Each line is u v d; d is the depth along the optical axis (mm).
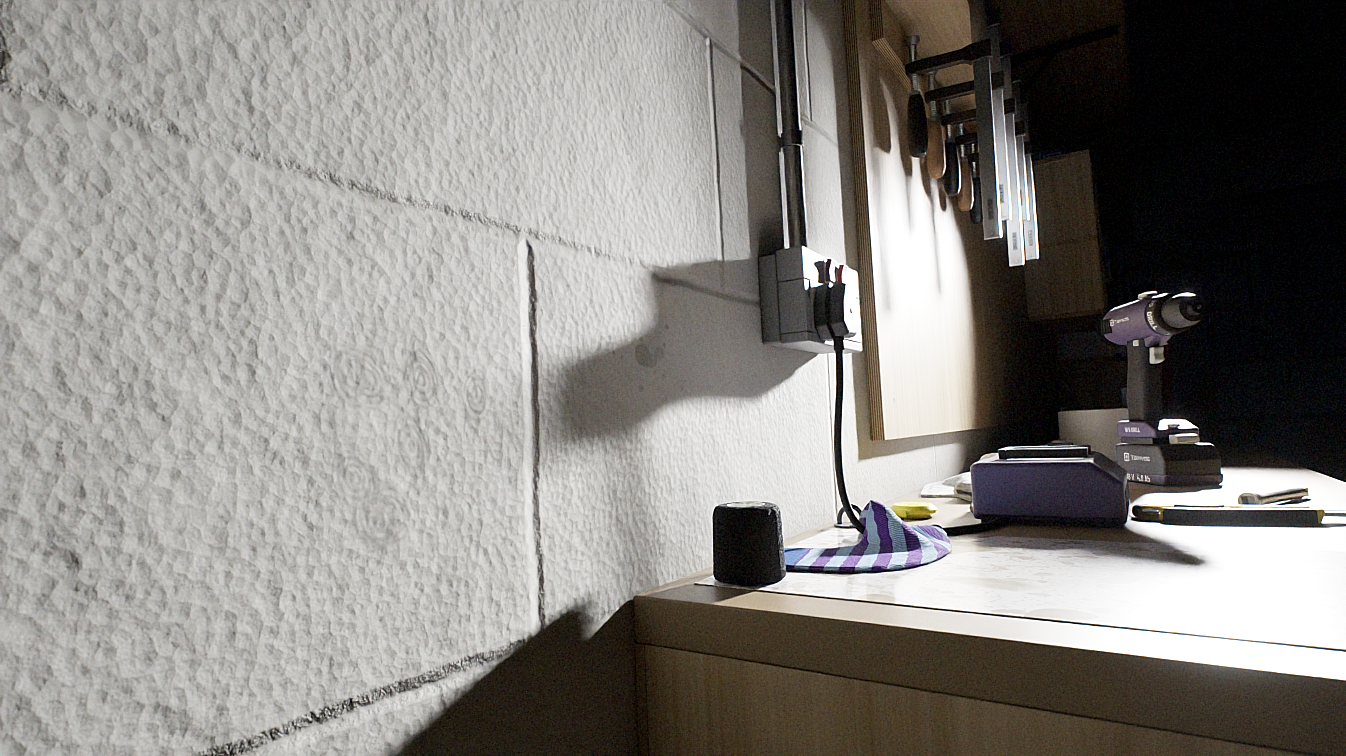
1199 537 560
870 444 869
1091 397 2606
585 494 422
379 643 304
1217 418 5630
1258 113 5738
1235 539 545
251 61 278
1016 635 333
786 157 699
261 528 267
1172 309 917
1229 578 420
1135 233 6250
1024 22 2249
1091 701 308
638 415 473
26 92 220
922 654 348
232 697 254
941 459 1164
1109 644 314
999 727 328
